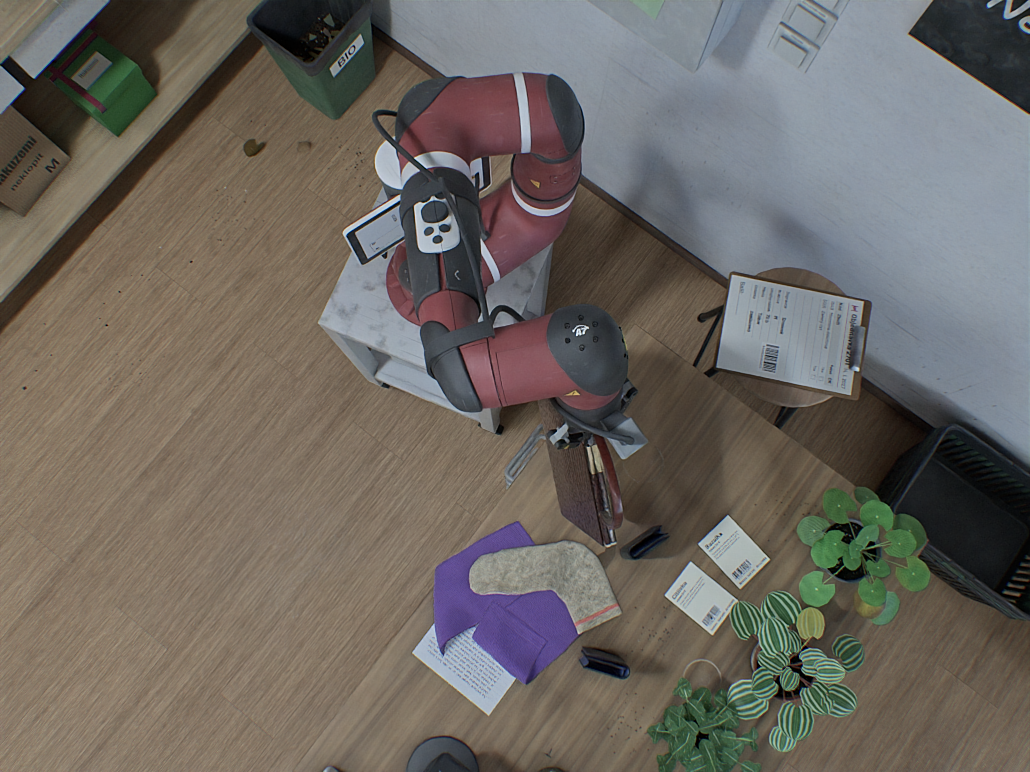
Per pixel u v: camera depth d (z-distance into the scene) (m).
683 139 2.144
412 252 1.070
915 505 2.504
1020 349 1.948
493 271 1.578
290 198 2.754
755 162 2.020
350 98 2.770
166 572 2.529
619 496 1.220
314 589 2.524
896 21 1.406
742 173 2.097
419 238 1.067
